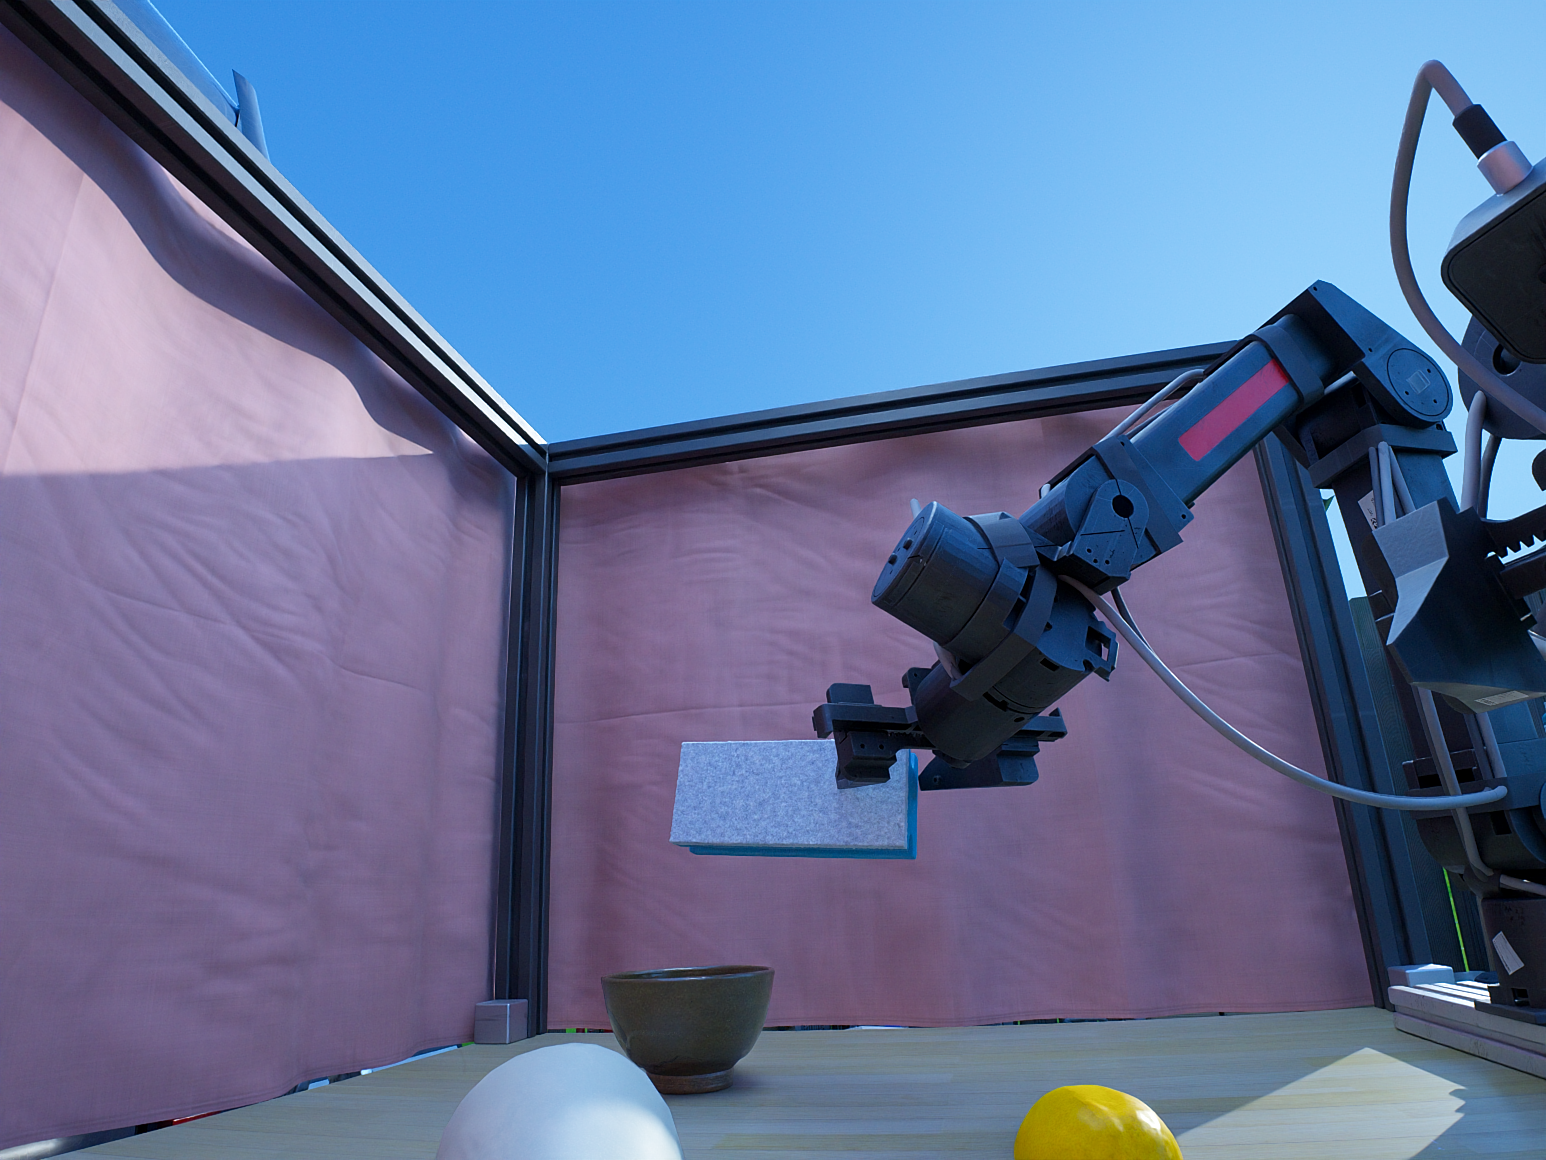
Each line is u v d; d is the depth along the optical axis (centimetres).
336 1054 70.4
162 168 63.3
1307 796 83.7
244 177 62.7
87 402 55.5
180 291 64.9
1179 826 87.2
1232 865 83.9
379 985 74.9
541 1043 84.4
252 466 69.1
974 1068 63.4
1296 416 62.0
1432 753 48.4
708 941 92.2
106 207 57.4
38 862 50.4
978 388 98.6
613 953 94.7
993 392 99.0
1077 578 48.8
